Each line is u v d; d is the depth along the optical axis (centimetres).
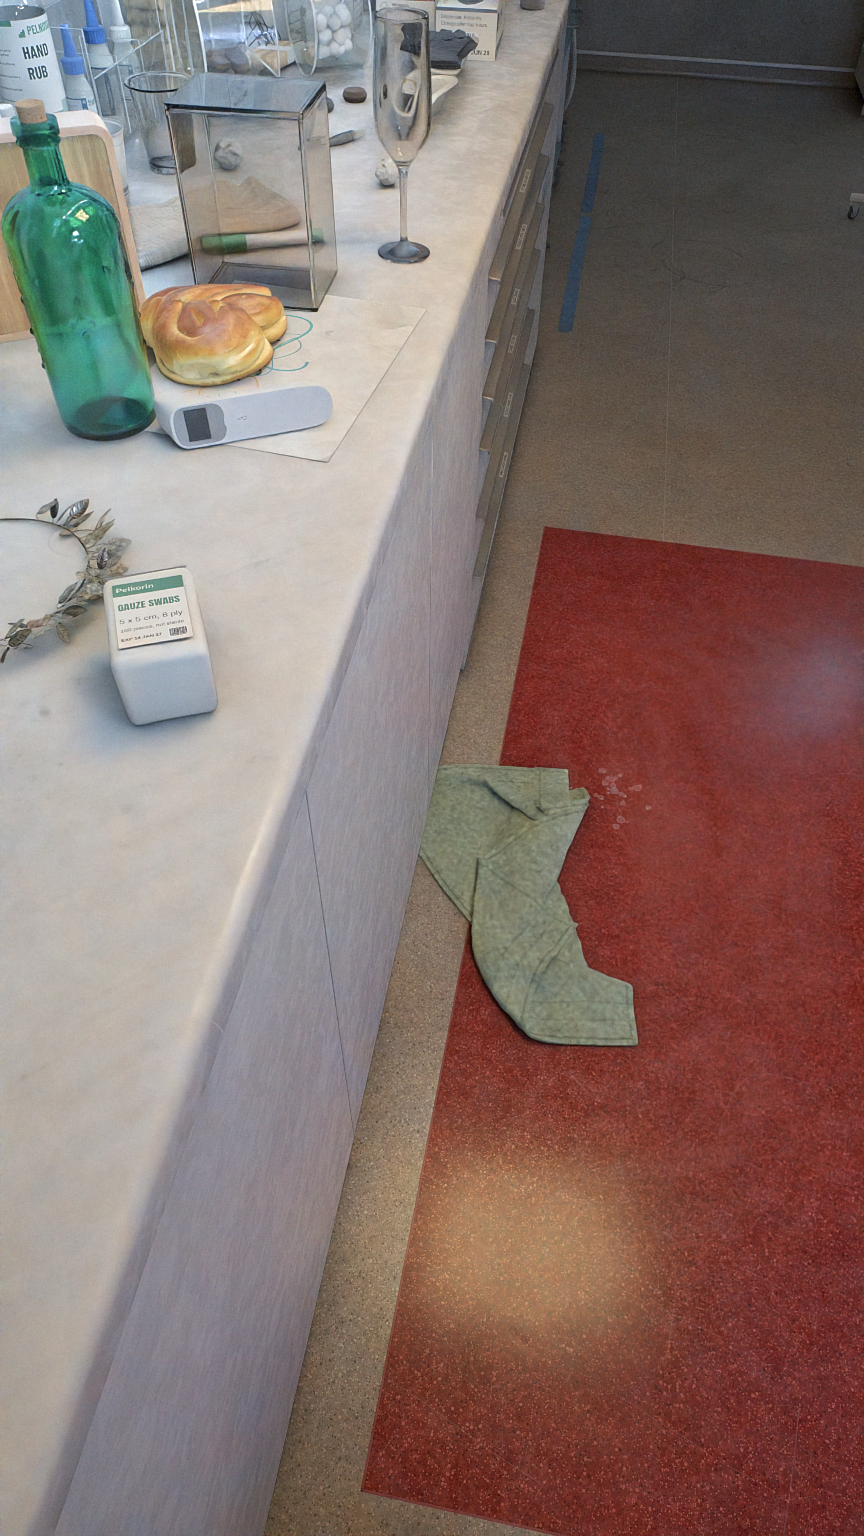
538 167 204.9
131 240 90.4
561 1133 143.7
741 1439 119.5
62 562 70.7
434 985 159.2
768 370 299.1
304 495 76.9
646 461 264.0
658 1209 136.9
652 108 469.5
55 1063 45.8
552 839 174.0
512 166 130.2
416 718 134.1
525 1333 126.5
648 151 428.8
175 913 51.4
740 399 287.1
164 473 78.5
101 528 71.5
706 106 473.2
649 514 247.7
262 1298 84.9
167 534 73.1
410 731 129.8
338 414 84.9
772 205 389.4
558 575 230.6
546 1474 116.8
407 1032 153.7
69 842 54.3
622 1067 150.6
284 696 62.1
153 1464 59.3
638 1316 128.1
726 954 164.1
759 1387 123.1
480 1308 128.3
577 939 163.7
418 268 105.4
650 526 244.3
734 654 213.5
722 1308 128.9
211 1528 77.5
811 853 178.3
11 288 89.6
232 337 85.2
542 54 162.3
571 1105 146.5
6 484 77.0
